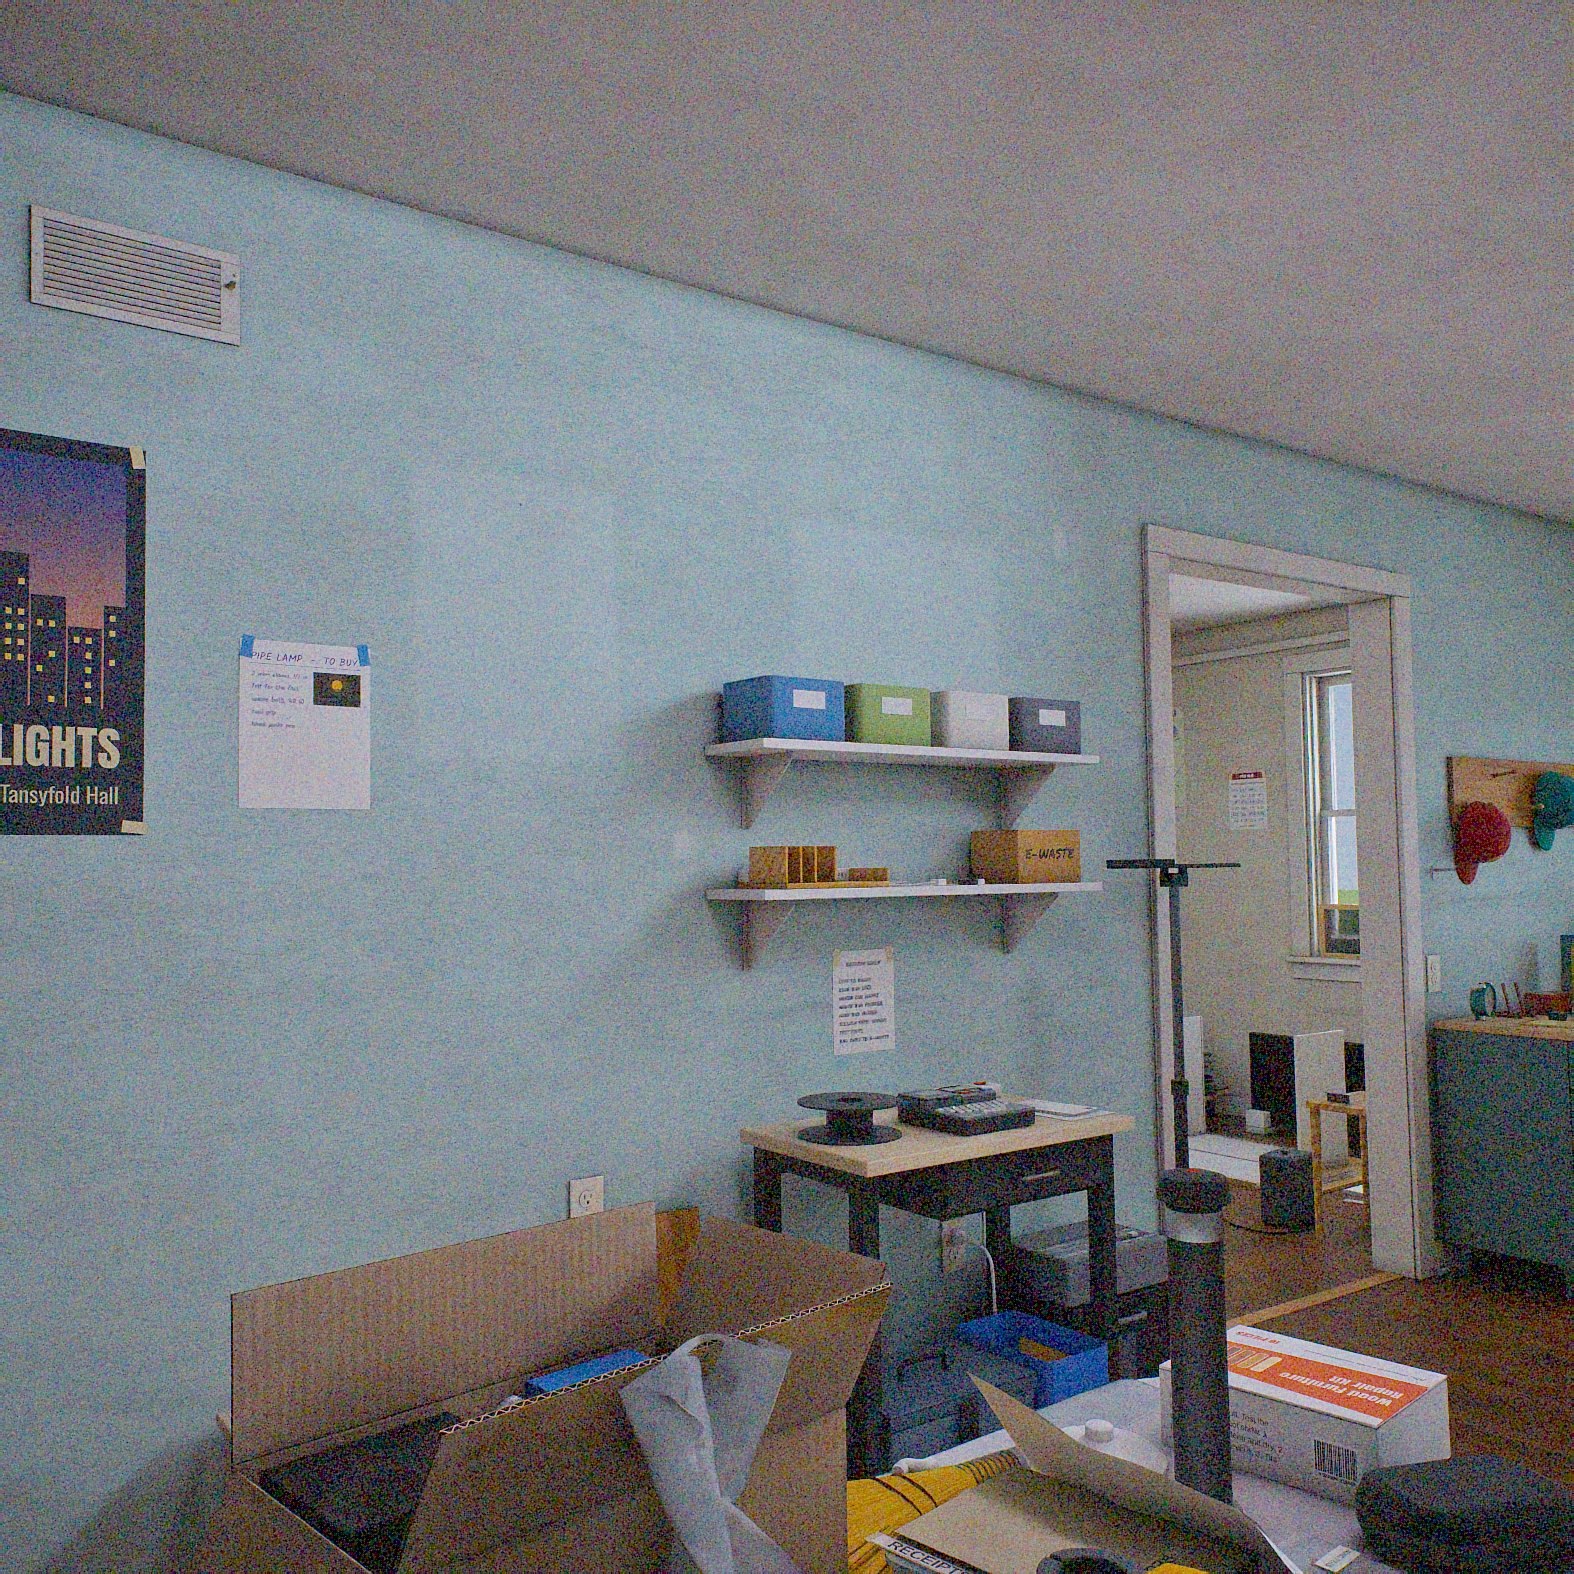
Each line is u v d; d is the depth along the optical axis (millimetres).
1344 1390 1180
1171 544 3668
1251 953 6824
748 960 2834
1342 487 4177
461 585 2517
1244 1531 854
